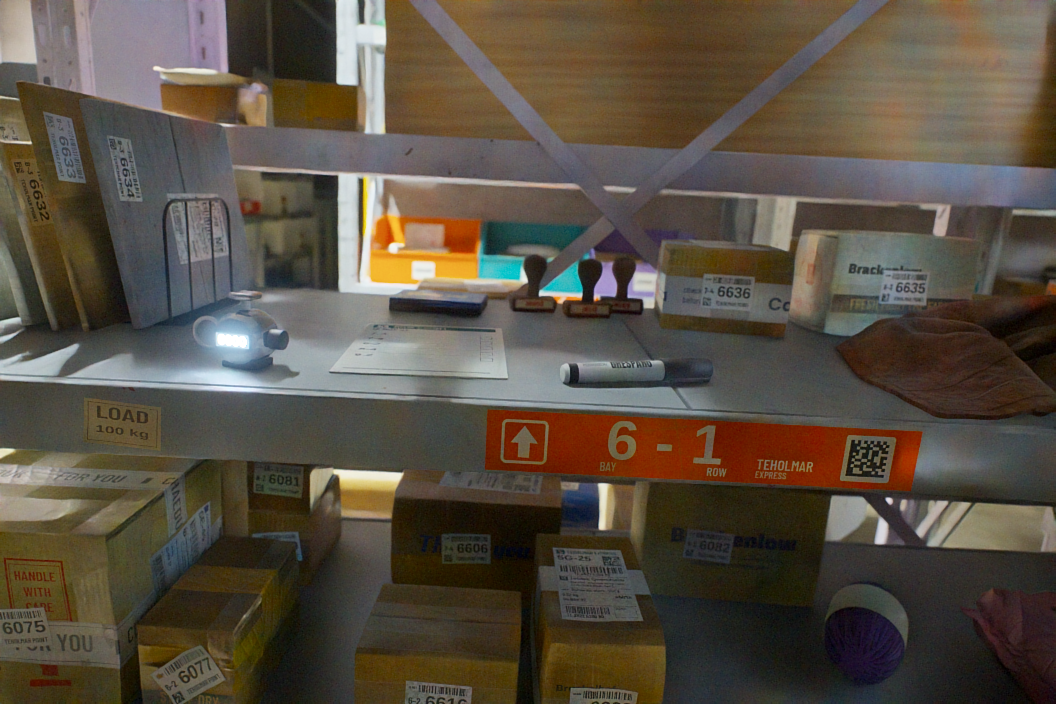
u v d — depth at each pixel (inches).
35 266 25.46
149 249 27.96
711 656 31.56
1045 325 26.54
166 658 24.96
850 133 42.87
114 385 20.49
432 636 25.71
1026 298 26.83
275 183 210.66
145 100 48.54
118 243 26.13
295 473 33.56
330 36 308.03
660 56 41.88
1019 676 30.17
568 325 33.10
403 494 33.62
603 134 42.95
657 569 35.80
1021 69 41.96
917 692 29.97
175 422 20.72
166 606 25.69
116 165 26.17
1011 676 31.35
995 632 31.82
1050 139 42.91
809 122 42.73
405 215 122.36
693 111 42.61
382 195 121.57
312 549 35.15
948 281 33.92
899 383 24.66
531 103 42.54
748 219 121.43
